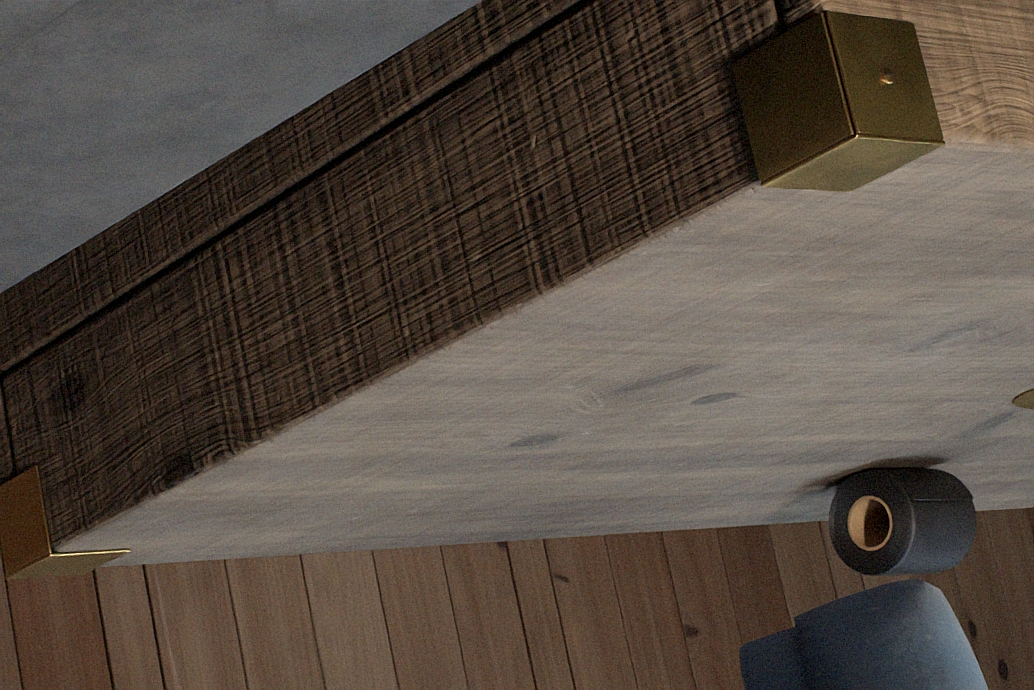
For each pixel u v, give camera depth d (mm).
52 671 2508
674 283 867
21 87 695
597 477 1189
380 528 1199
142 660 2585
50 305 1095
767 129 768
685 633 3153
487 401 984
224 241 993
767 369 1034
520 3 858
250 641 2687
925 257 906
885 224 850
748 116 774
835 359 1043
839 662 124
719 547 3249
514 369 941
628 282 853
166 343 1025
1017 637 3624
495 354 912
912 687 122
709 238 820
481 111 874
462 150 882
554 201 844
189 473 1012
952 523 1323
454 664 2873
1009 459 1394
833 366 1056
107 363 1059
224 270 993
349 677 2763
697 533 3228
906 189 813
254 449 983
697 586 3195
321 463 1031
